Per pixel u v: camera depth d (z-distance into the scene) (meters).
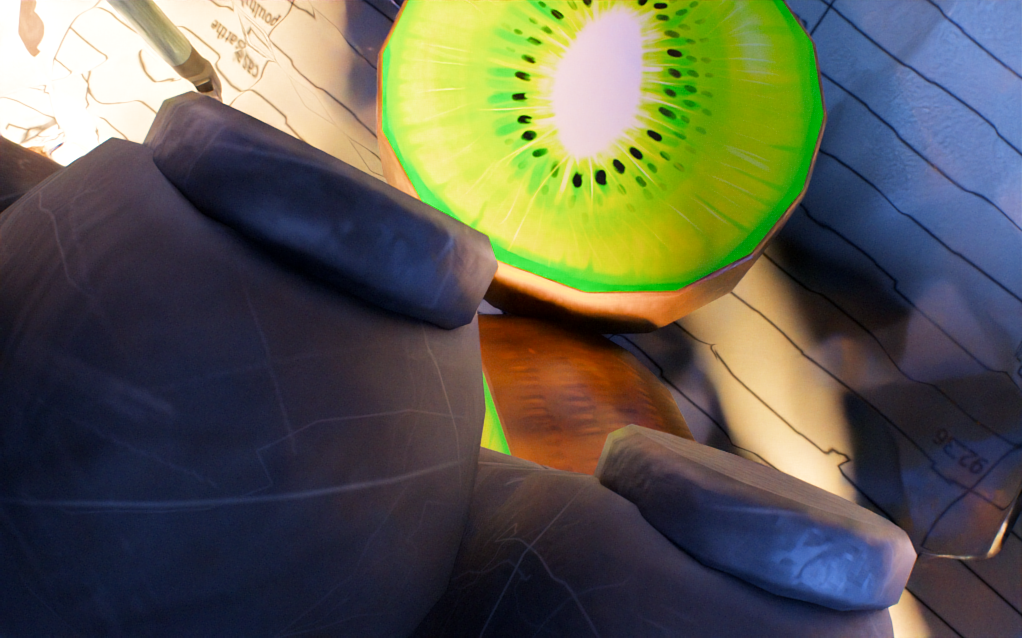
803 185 0.163
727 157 0.163
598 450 0.150
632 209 0.160
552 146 0.162
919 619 0.197
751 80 0.167
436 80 0.164
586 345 0.163
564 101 0.164
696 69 0.167
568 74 0.166
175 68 0.216
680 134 0.164
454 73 0.165
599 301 0.157
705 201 0.161
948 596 0.194
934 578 0.195
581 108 0.164
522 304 0.166
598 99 0.165
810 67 0.168
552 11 0.169
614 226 0.159
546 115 0.164
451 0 0.168
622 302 0.158
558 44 0.167
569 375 0.156
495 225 0.158
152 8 0.198
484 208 0.159
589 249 0.158
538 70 0.166
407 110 0.163
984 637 0.192
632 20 0.169
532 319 0.165
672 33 0.169
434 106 0.163
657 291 0.157
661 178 0.162
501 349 0.157
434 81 0.164
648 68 0.167
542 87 0.165
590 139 0.163
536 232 0.158
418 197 0.159
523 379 0.153
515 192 0.160
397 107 0.163
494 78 0.165
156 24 0.201
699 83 0.167
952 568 0.193
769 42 0.169
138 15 0.196
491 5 0.169
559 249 0.158
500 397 0.151
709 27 0.169
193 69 0.218
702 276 0.158
